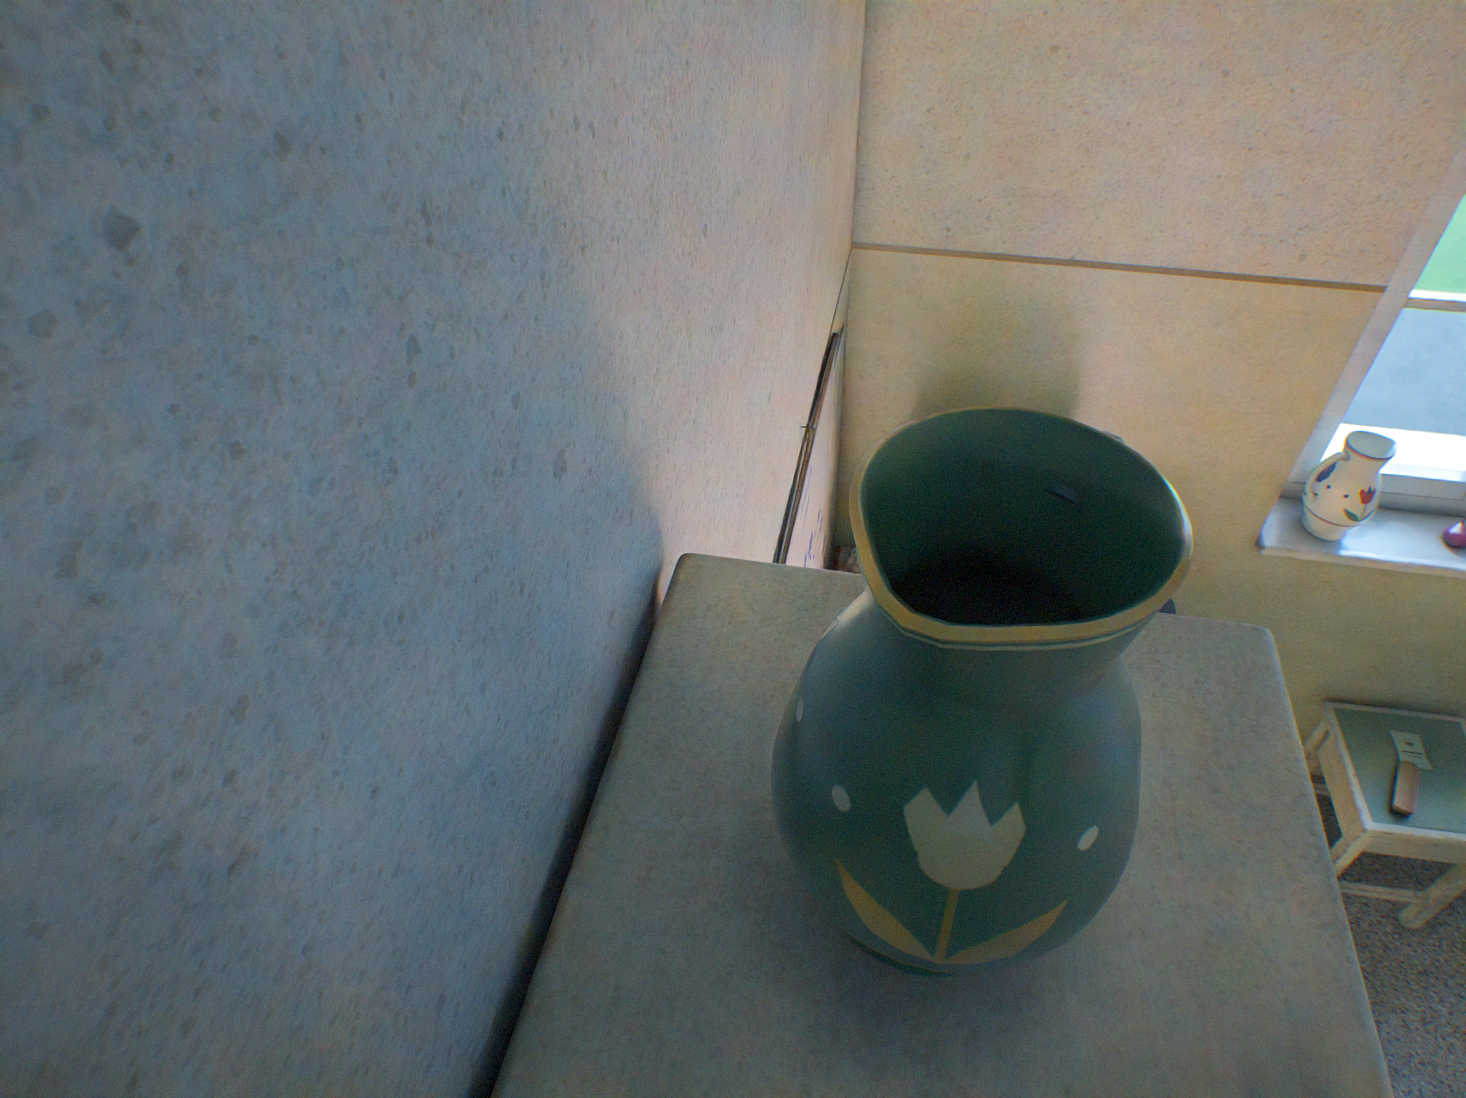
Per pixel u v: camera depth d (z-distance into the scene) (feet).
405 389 0.818
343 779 0.796
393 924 0.916
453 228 0.864
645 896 1.330
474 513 0.985
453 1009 1.087
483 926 1.148
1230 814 1.404
